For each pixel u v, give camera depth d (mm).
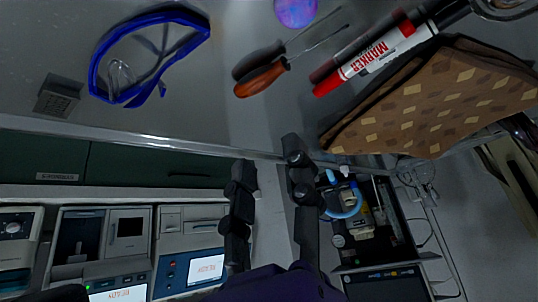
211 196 1150
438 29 250
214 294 111
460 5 235
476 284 1190
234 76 292
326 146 498
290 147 161
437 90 353
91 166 916
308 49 253
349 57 296
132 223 953
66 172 861
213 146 453
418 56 312
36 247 783
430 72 313
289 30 244
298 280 92
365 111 416
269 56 272
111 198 897
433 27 250
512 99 411
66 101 266
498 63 333
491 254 1167
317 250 116
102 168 936
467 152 1302
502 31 299
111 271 833
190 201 1133
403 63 324
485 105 433
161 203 1058
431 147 529
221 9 212
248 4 212
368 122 419
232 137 436
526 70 371
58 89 257
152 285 947
